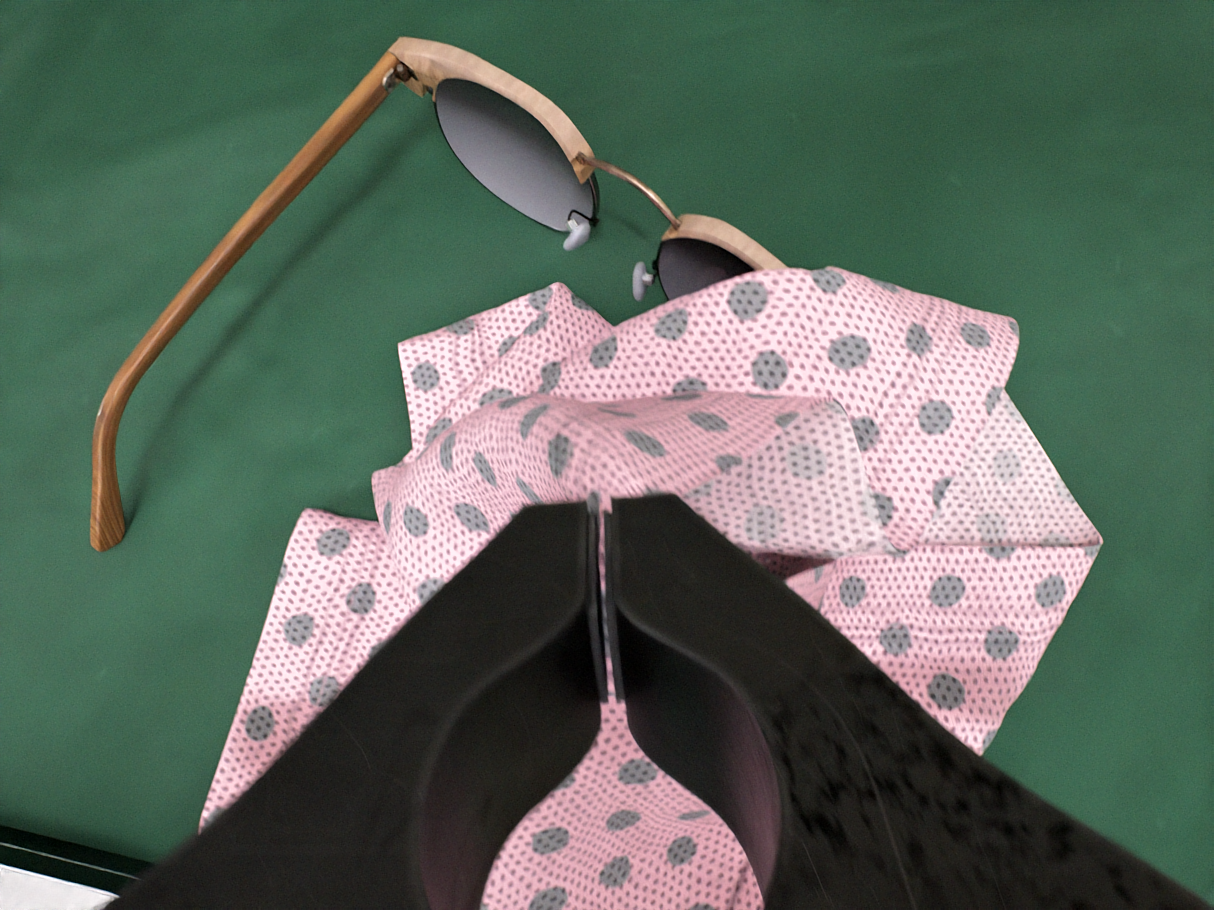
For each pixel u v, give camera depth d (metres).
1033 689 0.214
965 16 0.253
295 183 0.205
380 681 0.082
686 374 0.190
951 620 0.209
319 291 0.240
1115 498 0.223
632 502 0.106
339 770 0.073
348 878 0.064
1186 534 0.221
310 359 0.236
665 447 0.133
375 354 0.236
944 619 0.209
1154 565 0.219
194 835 0.068
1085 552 0.207
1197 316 0.232
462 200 0.245
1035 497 0.222
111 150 0.251
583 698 0.095
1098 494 0.223
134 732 0.217
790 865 0.062
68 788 0.215
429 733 0.076
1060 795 0.209
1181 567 0.219
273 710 0.214
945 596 0.210
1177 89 0.246
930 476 0.185
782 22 0.254
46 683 0.220
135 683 0.219
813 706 0.075
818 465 0.178
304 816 0.069
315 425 0.232
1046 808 0.064
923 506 0.184
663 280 0.222
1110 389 0.229
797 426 0.180
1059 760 0.210
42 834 0.213
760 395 0.171
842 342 0.180
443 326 0.237
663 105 0.249
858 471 0.175
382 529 0.210
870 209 0.241
